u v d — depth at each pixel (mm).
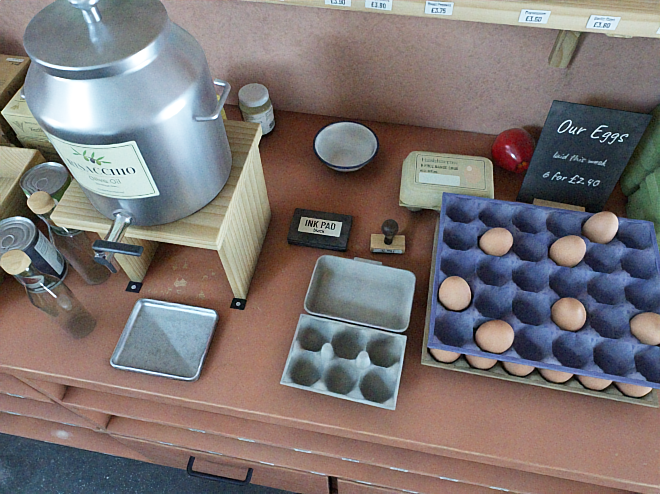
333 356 676
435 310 655
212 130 546
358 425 662
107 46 442
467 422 663
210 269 801
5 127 895
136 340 730
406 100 936
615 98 853
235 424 888
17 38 983
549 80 847
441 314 652
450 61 851
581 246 677
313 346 720
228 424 888
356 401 648
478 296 681
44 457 1544
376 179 903
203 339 729
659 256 697
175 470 1518
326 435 876
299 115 1000
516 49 811
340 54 879
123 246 514
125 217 556
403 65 875
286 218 856
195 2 847
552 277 699
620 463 632
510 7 538
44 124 471
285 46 886
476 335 637
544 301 664
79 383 717
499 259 704
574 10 528
